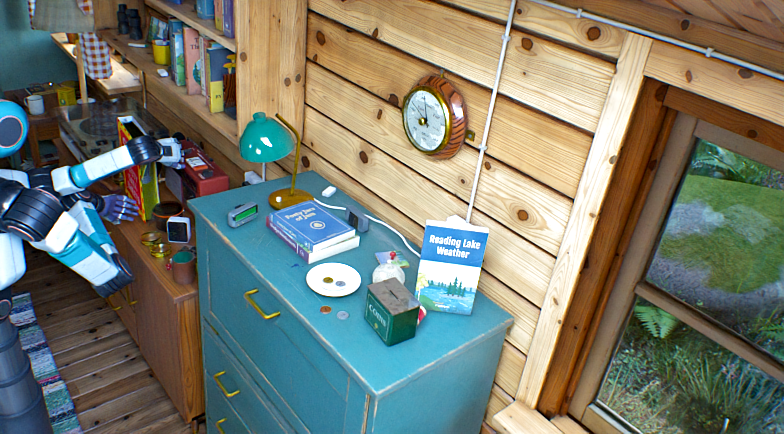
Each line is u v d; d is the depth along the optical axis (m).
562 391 1.356
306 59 1.799
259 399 1.630
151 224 2.182
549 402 1.380
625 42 1.016
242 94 1.697
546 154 1.210
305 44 1.757
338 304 1.331
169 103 2.702
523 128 1.237
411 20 1.408
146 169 1.820
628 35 1.009
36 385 1.737
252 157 1.497
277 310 1.392
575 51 1.113
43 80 3.581
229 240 1.494
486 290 1.443
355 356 1.201
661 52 0.974
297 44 1.739
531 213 1.277
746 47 0.876
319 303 1.327
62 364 2.515
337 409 1.292
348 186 1.785
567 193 1.195
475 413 1.495
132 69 3.033
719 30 0.894
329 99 1.745
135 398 2.416
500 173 1.315
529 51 1.181
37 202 1.350
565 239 1.212
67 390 2.397
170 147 1.894
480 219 1.398
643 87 1.031
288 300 1.324
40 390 1.745
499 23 1.240
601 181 1.117
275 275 1.395
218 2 1.723
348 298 1.353
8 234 1.427
